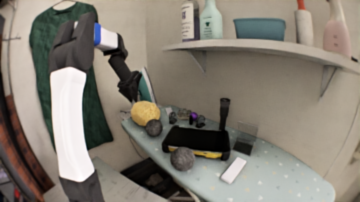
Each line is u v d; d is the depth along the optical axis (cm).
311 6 17.8
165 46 49.4
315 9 17.0
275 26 21.9
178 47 44.4
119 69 43.9
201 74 63.7
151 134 47.5
